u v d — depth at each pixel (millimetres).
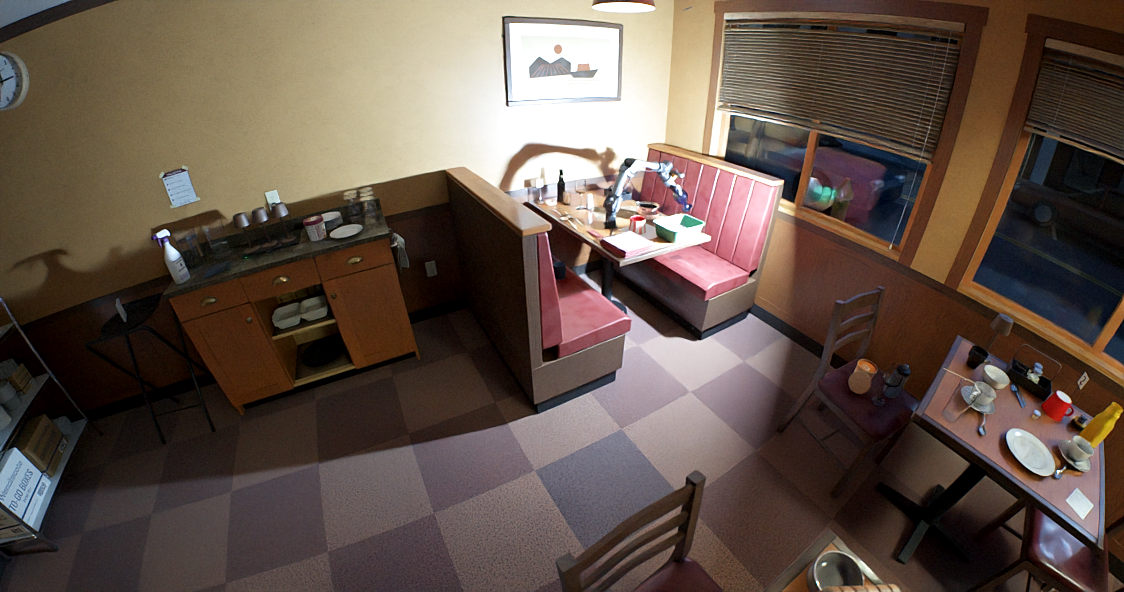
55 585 805
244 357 1764
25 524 816
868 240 1887
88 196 1274
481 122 2290
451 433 1899
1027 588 770
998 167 1150
